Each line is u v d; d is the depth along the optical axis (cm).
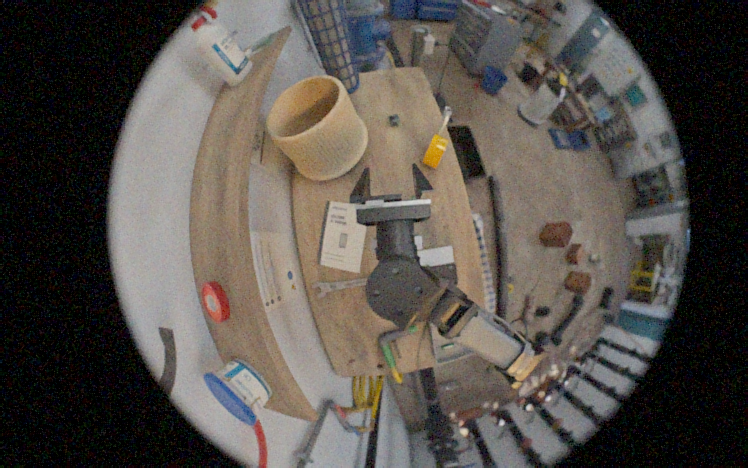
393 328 50.0
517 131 147.7
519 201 139.2
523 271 132.4
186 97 9.6
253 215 34.9
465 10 87.0
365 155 55.8
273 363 13.4
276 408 12.0
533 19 123.4
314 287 50.2
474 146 122.7
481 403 113.9
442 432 52.7
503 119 148.9
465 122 146.8
